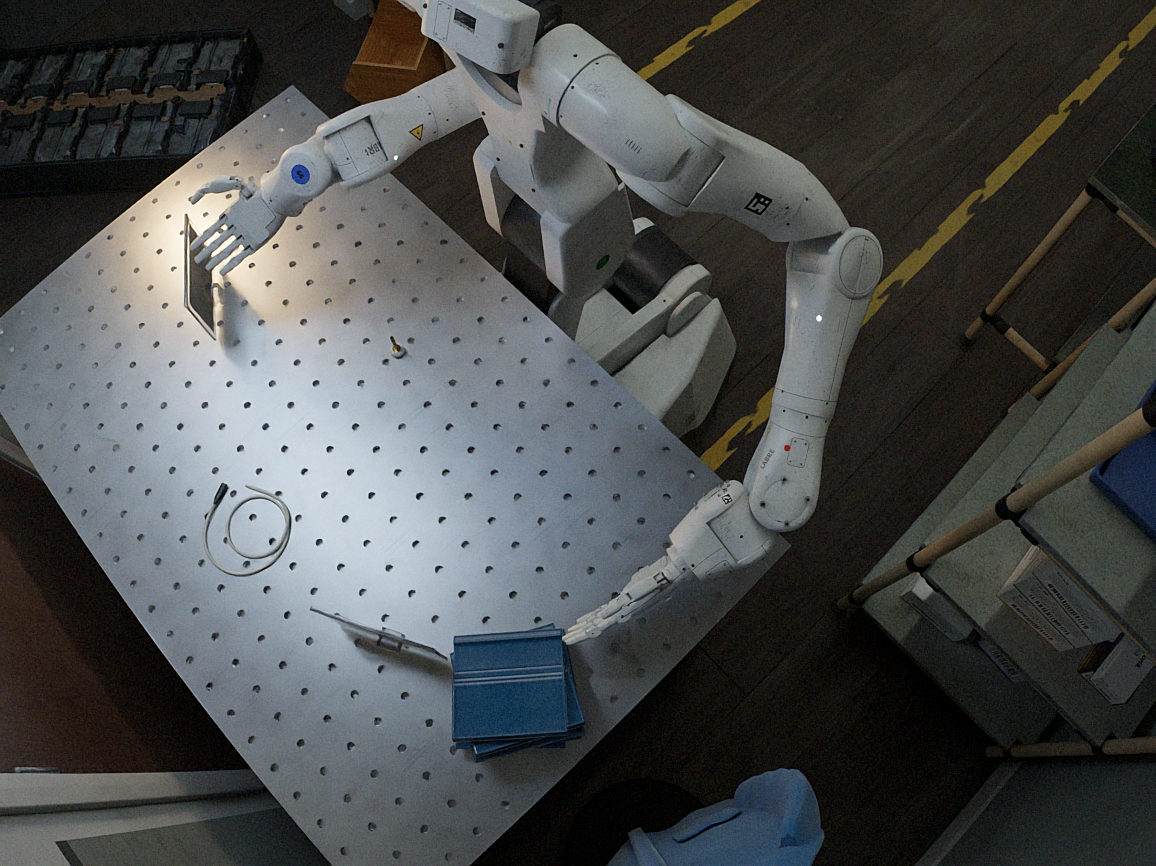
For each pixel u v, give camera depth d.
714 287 2.309
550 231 1.205
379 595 1.240
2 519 1.408
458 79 1.182
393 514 1.280
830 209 0.975
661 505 1.283
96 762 1.080
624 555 1.258
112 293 1.412
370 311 1.393
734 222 2.379
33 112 2.402
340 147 1.130
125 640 1.549
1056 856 1.351
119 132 2.332
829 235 1.011
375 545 1.264
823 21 2.647
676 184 0.897
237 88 2.425
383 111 1.134
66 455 1.313
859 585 1.894
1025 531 1.156
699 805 1.854
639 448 1.313
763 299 2.297
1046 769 1.677
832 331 1.027
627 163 0.885
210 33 2.457
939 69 2.584
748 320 2.276
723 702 1.952
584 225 1.213
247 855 1.274
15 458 1.676
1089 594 1.126
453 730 1.080
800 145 2.471
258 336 1.380
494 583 1.245
